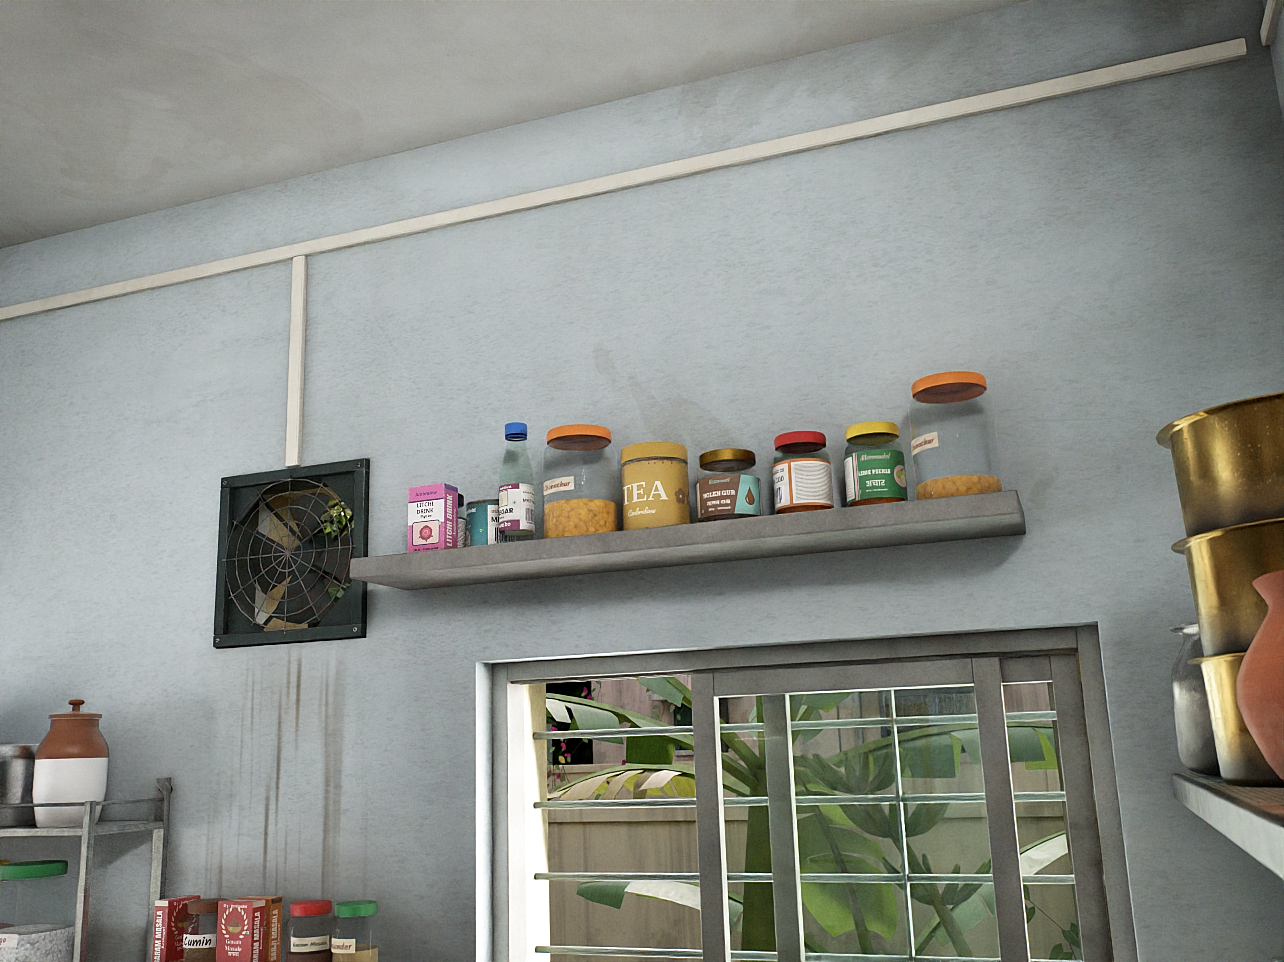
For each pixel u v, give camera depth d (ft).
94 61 5.741
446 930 5.642
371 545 6.237
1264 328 4.859
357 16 5.462
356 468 6.324
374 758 5.972
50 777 6.058
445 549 5.463
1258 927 4.447
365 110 6.255
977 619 5.041
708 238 5.876
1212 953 4.484
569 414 5.962
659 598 5.587
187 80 5.926
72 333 7.361
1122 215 5.160
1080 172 5.265
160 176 6.880
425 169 6.609
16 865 6.067
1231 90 5.098
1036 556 5.005
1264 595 2.687
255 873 6.091
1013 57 5.487
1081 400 5.066
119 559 6.852
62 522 7.072
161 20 5.443
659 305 5.901
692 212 5.938
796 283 5.655
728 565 5.496
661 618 5.564
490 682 5.994
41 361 7.411
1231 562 3.239
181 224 7.208
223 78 5.920
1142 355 5.012
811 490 5.106
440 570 5.474
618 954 5.966
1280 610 2.603
